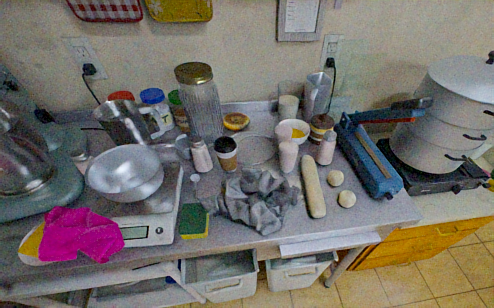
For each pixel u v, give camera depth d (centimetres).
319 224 59.9
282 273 95.6
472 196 88.6
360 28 75.1
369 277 144.4
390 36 78.7
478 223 99.5
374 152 69.4
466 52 88.5
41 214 57.7
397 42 80.8
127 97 69.5
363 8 70.7
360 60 83.7
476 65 60.7
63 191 58.0
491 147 99.2
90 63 68.9
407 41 81.1
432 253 128.0
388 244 101.7
